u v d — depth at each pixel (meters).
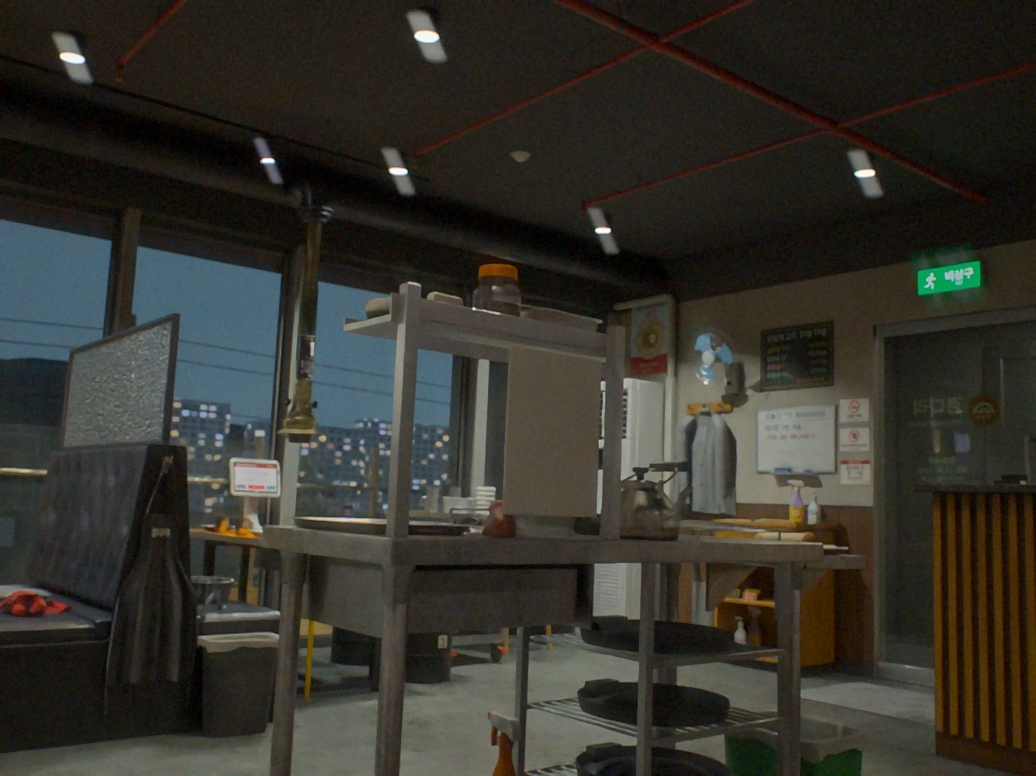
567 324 1.787
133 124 4.911
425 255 6.535
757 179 5.495
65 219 6.885
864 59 4.013
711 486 6.708
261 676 3.787
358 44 4.061
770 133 4.828
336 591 1.685
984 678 3.725
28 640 3.441
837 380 6.079
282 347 5.966
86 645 3.539
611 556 1.713
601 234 6.718
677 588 2.373
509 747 1.988
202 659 3.803
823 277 6.241
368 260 6.283
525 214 6.329
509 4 3.688
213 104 4.748
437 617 1.595
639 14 3.723
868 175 5.087
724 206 6.000
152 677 3.644
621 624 2.199
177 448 3.799
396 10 3.767
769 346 6.505
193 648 3.746
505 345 1.692
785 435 6.320
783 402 6.374
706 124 4.748
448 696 4.645
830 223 6.245
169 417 3.810
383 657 1.465
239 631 3.929
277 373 5.940
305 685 4.432
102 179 5.235
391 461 1.482
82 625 3.562
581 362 1.722
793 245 6.448
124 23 3.961
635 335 7.493
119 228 5.397
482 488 5.807
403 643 1.470
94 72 4.438
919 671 5.490
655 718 1.910
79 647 3.523
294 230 5.935
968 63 4.011
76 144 4.720
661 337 7.279
